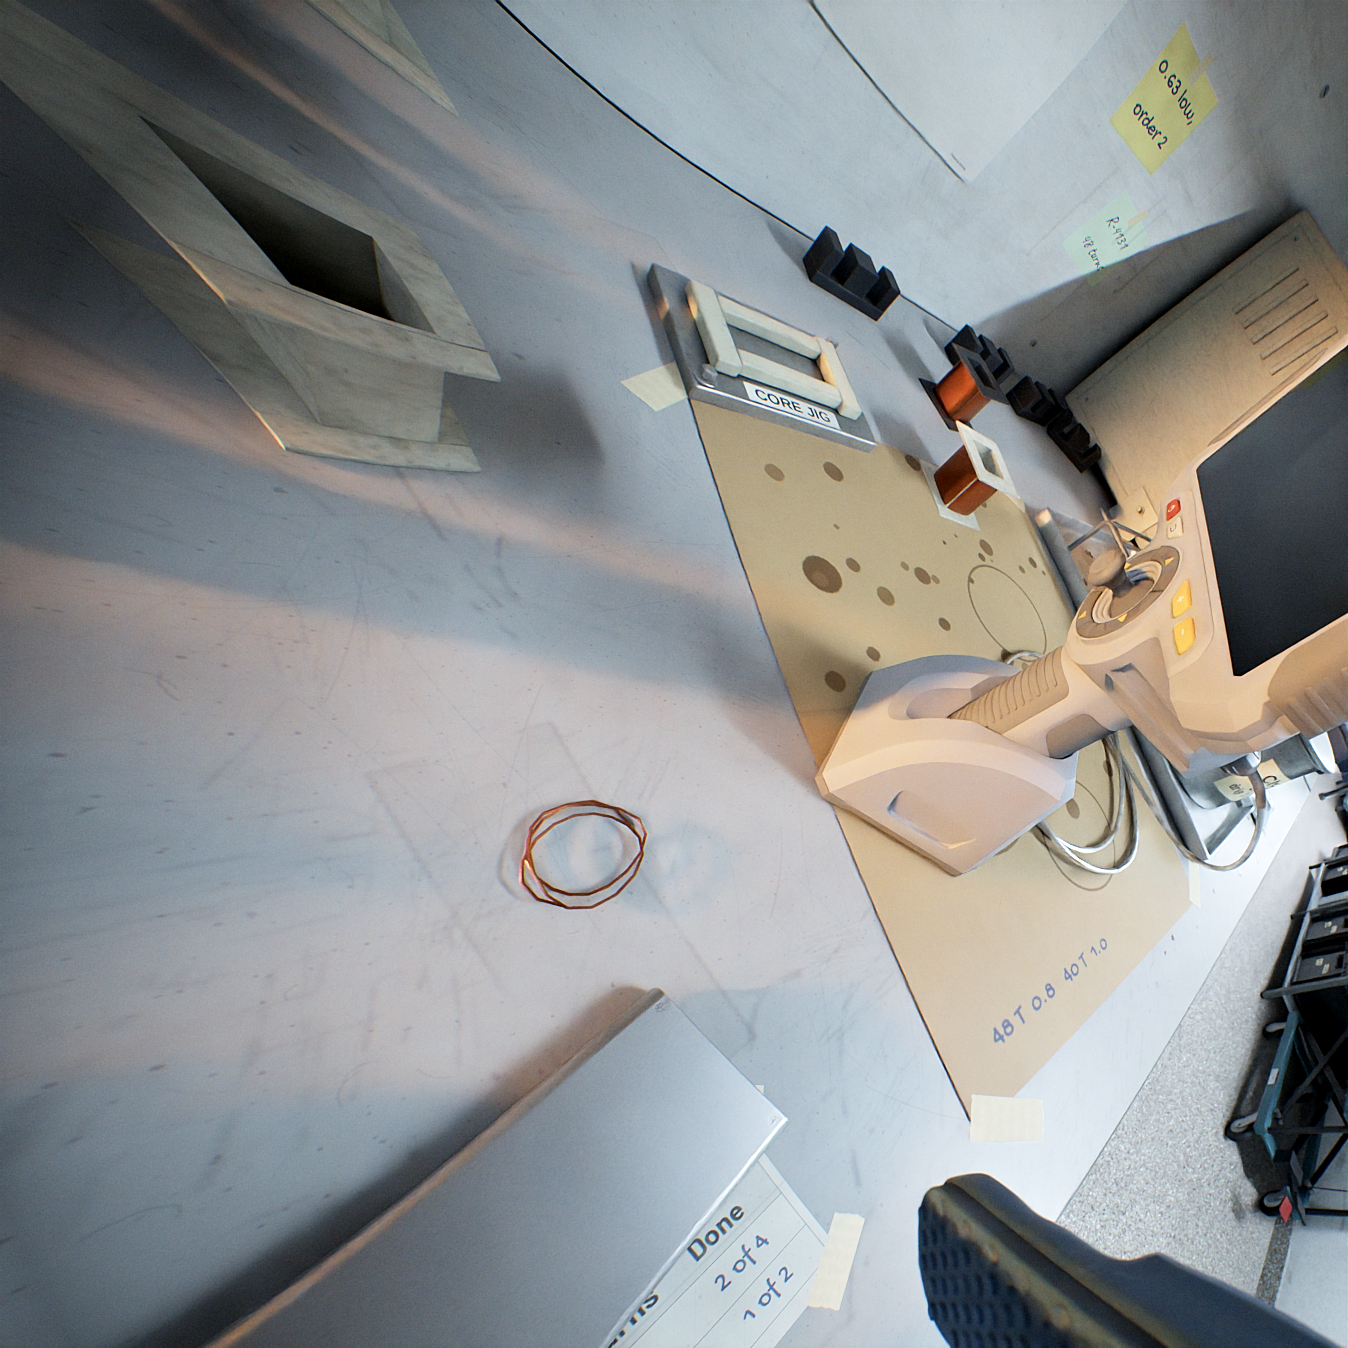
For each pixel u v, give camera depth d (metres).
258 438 0.121
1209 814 0.572
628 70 0.251
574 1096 0.126
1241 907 0.563
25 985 0.084
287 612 0.115
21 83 0.098
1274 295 0.534
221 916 0.095
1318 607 0.120
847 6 0.259
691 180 0.289
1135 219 0.470
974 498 0.387
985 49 0.298
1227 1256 1.794
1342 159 0.467
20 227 0.113
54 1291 0.079
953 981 0.251
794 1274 0.156
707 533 0.228
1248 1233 1.947
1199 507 0.192
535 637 0.162
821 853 0.223
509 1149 0.112
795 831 0.218
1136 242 0.498
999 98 0.327
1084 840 0.378
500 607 0.155
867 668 0.277
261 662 0.110
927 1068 0.225
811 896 0.213
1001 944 0.284
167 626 0.103
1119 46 0.322
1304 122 0.418
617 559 0.192
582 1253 0.114
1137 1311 0.051
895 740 0.220
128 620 0.100
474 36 0.210
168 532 0.107
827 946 0.211
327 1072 0.099
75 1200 0.081
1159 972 0.395
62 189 0.119
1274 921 3.353
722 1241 0.145
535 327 0.187
